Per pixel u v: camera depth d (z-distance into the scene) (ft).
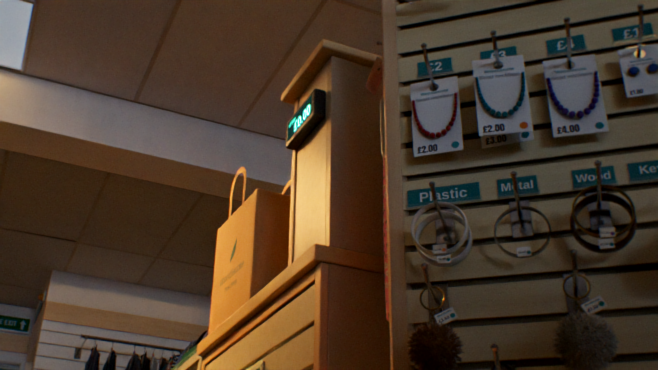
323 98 5.014
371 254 4.558
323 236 4.576
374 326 4.353
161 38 12.309
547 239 3.161
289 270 4.705
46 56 12.867
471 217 3.422
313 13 11.646
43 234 18.294
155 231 17.842
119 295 20.654
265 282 5.668
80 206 16.880
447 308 3.260
